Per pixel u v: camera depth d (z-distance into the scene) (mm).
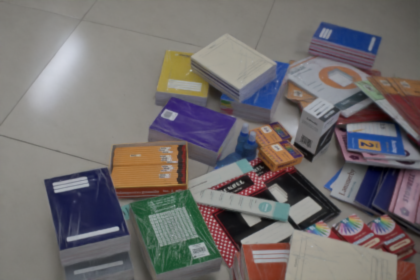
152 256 1274
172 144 1581
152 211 1357
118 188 1488
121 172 1533
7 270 1369
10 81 1825
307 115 1546
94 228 1253
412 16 2124
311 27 2062
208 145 1576
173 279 1280
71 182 1338
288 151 1600
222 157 1629
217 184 1527
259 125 1719
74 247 1219
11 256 1395
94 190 1324
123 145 1592
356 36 1924
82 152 1629
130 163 1550
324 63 1885
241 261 1247
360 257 1154
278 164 1557
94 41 1975
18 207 1494
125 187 1484
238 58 1723
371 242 1378
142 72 1871
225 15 2099
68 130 1686
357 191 1515
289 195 1523
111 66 1888
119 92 1803
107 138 1668
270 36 2020
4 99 1769
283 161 1565
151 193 1496
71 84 1823
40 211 1487
